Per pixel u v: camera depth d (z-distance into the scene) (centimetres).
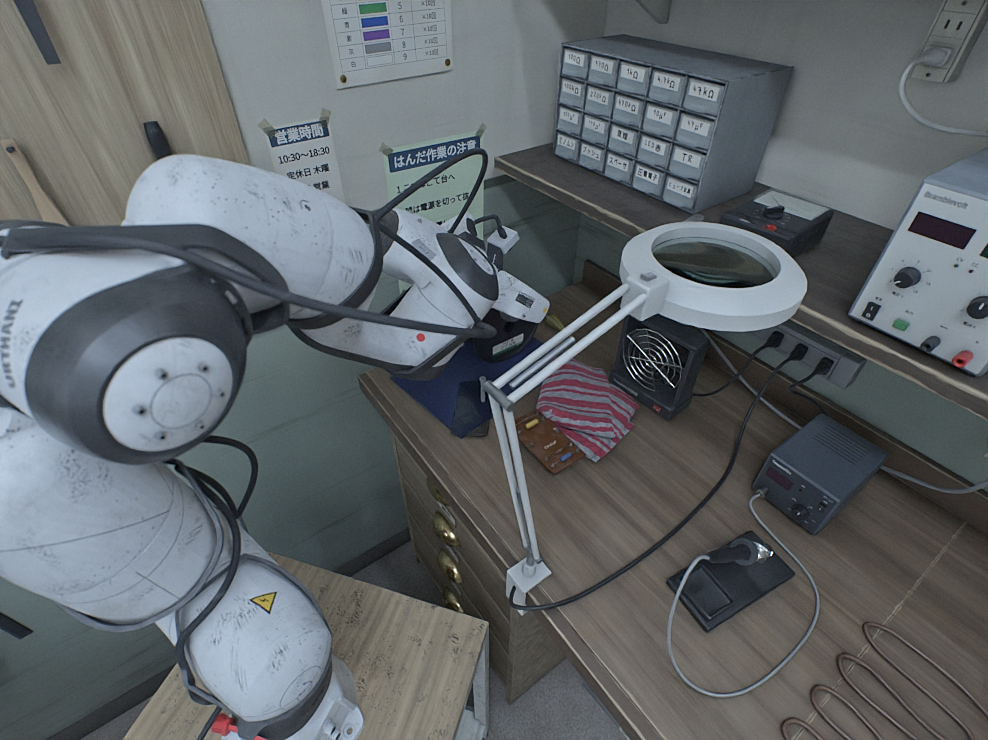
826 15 71.6
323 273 39.7
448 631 82.6
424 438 93.3
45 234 28.4
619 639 67.5
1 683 101.1
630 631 68.3
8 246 28.4
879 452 79.0
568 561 75.7
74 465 31.4
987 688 63.4
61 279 27.6
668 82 73.1
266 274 34.4
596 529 79.6
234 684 44.0
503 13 87.4
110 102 62.9
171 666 127.6
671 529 79.7
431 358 63.1
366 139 85.3
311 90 76.5
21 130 59.6
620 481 86.4
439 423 96.1
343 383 111.0
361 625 83.3
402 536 157.6
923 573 74.5
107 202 68.1
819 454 78.7
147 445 28.0
